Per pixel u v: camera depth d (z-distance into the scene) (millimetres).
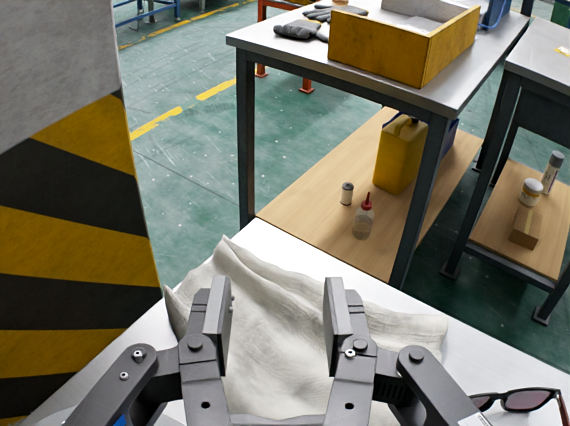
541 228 1679
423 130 1701
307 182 1823
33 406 700
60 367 736
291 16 1368
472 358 487
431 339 483
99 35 553
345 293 182
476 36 1378
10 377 631
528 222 1610
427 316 501
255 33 1230
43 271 632
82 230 676
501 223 1691
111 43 577
